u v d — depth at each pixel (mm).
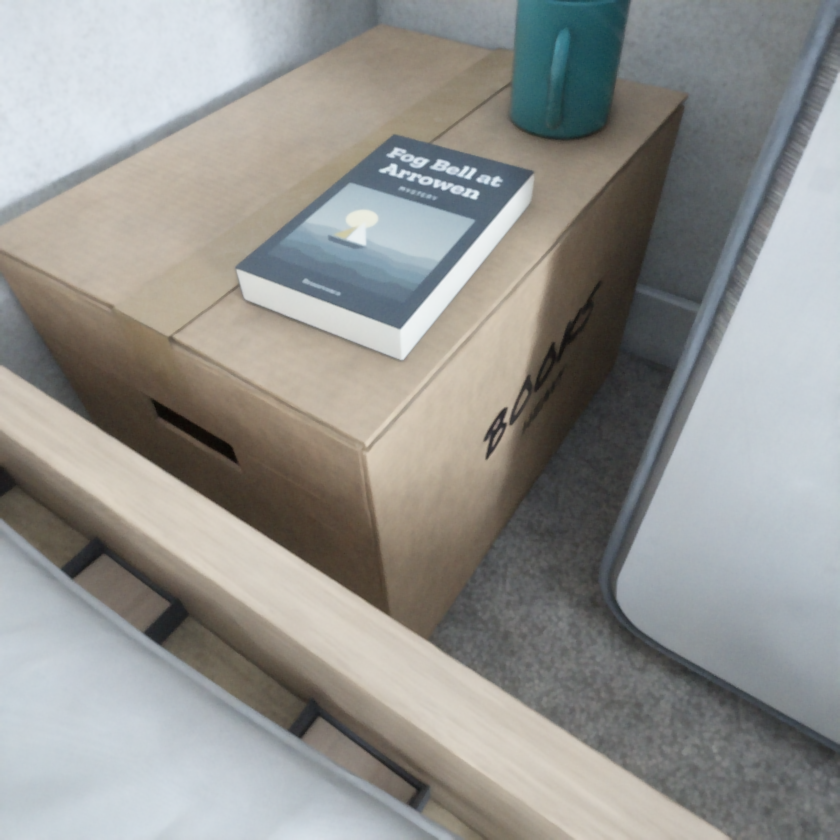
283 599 236
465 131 532
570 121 505
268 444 394
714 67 586
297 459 383
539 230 438
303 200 467
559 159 499
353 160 502
